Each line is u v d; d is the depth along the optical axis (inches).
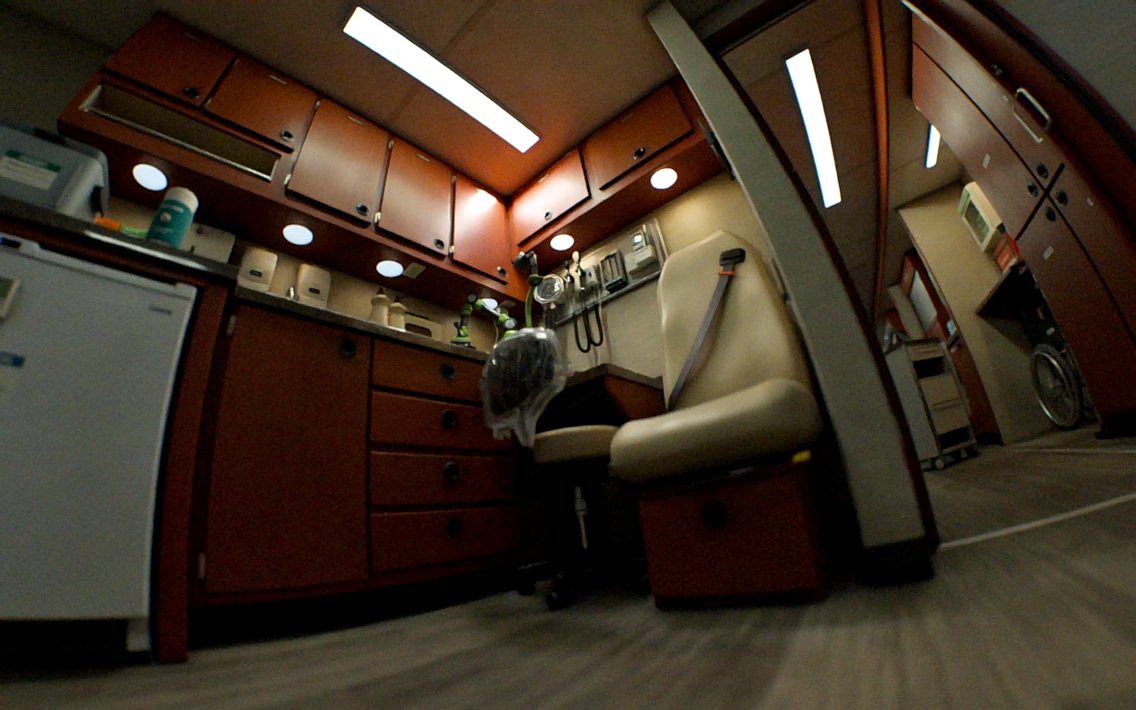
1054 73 21.08
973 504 35.37
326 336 41.71
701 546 31.55
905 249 126.65
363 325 45.66
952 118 51.30
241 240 53.07
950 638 13.29
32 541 13.70
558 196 81.39
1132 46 15.74
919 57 51.00
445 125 72.86
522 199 90.03
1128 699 4.84
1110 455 27.81
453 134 75.33
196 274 29.51
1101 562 11.98
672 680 18.50
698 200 71.02
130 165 34.72
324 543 33.91
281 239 55.62
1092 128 19.32
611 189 72.61
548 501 61.92
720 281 57.45
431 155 78.91
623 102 73.20
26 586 12.53
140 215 40.56
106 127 30.11
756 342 50.27
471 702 18.29
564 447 45.82
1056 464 35.74
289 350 37.70
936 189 93.44
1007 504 29.74
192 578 24.11
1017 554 18.32
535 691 19.39
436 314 82.37
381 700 18.19
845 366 29.25
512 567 54.40
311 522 33.72
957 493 44.30
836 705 12.06
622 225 81.15
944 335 114.62
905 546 23.09
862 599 22.36
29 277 16.89
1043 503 24.96
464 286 78.37
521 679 21.25
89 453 18.31
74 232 20.38
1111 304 29.12
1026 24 22.92
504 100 69.71
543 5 53.00
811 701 12.98
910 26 48.80
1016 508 27.28
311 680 20.07
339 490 37.20
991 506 31.57
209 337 29.31
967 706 8.62
